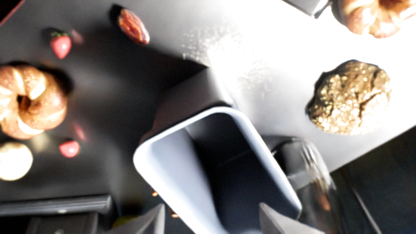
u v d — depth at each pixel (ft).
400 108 1.766
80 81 1.572
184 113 1.223
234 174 1.778
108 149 1.795
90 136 1.742
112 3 1.393
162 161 1.370
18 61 1.502
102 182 1.917
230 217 1.624
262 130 1.789
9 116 1.529
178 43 1.501
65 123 1.691
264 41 1.521
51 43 1.403
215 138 1.781
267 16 1.461
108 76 1.567
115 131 1.735
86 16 1.414
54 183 1.900
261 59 1.568
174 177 1.412
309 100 1.705
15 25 1.415
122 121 1.705
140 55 1.521
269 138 1.820
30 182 1.885
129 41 1.483
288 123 1.774
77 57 1.509
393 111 1.773
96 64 1.532
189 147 1.666
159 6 1.410
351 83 1.569
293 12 1.459
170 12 1.426
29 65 1.490
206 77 1.469
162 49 1.512
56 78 1.513
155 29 1.461
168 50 1.516
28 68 1.466
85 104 1.640
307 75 1.628
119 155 1.821
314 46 1.549
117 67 1.546
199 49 1.522
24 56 1.491
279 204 1.541
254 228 1.542
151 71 1.566
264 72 1.605
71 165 1.837
